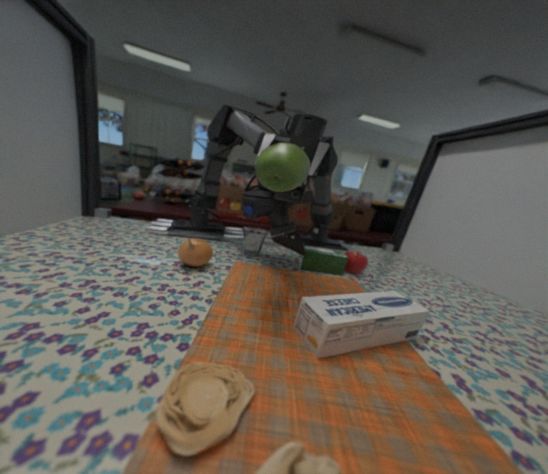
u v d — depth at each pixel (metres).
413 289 0.643
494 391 0.316
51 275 0.405
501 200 0.757
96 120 0.747
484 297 0.682
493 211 0.772
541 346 0.460
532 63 3.371
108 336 0.288
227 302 0.411
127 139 6.305
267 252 0.756
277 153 0.301
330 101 5.563
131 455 0.180
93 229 0.687
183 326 0.329
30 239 0.542
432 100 4.723
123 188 2.460
